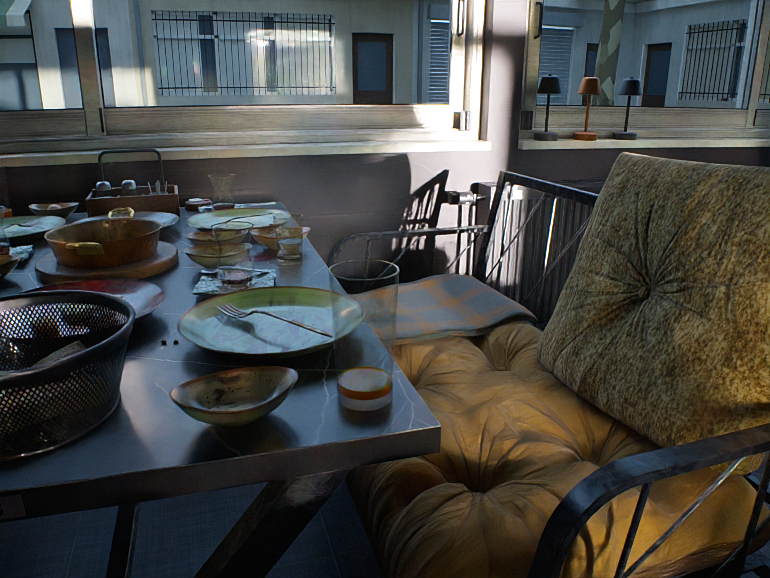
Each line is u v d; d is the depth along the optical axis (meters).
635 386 0.936
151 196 1.378
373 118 2.076
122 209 1.129
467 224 2.199
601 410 1.041
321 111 2.014
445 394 1.118
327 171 1.977
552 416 1.052
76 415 0.496
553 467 0.915
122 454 0.487
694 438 0.840
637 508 0.679
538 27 2.082
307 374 0.632
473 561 0.720
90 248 0.917
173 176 1.832
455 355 1.272
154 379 0.617
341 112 2.032
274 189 1.942
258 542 0.560
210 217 1.339
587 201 1.414
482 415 1.046
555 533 0.646
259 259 1.062
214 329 0.729
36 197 1.729
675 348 0.893
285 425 0.534
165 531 1.419
